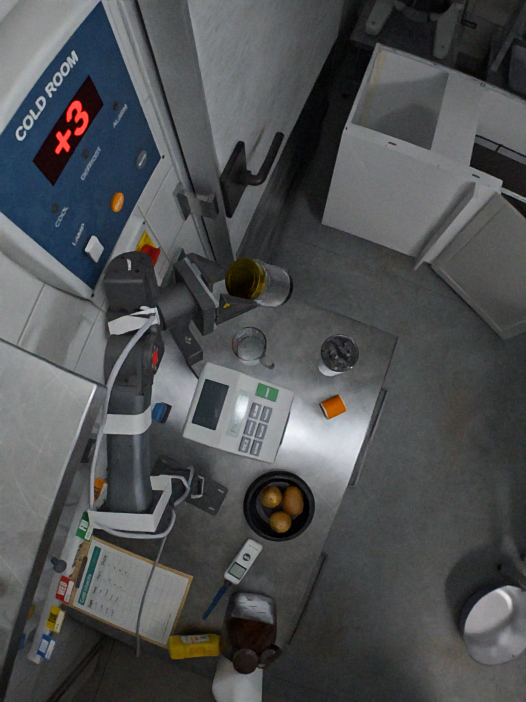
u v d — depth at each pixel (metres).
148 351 0.531
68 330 0.683
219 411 0.903
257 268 0.666
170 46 0.517
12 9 0.308
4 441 0.356
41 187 0.372
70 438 0.357
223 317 0.668
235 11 0.580
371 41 1.799
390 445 1.902
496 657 1.625
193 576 0.967
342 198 1.737
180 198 0.905
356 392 1.044
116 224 0.545
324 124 2.199
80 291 0.528
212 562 0.973
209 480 0.998
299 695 1.695
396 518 1.844
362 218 1.831
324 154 2.163
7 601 0.330
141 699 1.685
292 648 1.739
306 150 1.806
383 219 1.774
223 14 0.549
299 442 1.024
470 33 2.030
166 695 1.692
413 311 2.011
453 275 1.883
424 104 1.640
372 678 1.707
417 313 2.009
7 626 0.325
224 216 1.012
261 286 0.673
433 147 1.357
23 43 0.297
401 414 1.926
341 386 1.047
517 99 1.405
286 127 1.264
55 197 0.399
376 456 1.894
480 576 1.789
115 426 0.534
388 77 1.573
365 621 1.760
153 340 0.543
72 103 0.358
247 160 1.005
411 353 1.976
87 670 1.583
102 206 0.494
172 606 0.948
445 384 1.950
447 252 1.782
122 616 0.941
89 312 0.733
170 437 1.026
